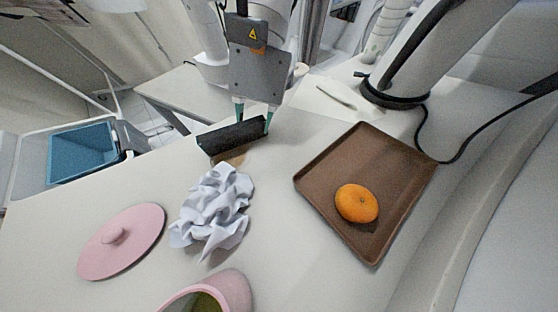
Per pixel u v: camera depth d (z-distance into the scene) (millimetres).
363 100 431
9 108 1058
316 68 2233
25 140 939
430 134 356
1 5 828
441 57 317
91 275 203
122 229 213
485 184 244
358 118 378
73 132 990
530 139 284
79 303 198
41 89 1339
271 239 226
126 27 1522
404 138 348
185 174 288
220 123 371
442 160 315
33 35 1405
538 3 408
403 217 229
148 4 1506
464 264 180
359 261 214
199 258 214
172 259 214
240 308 142
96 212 252
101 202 260
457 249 188
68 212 253
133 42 1601
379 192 268
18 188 788
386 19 454
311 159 311
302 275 204
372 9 1296
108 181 281
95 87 1719
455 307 163
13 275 217
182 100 498
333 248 221
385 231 228
